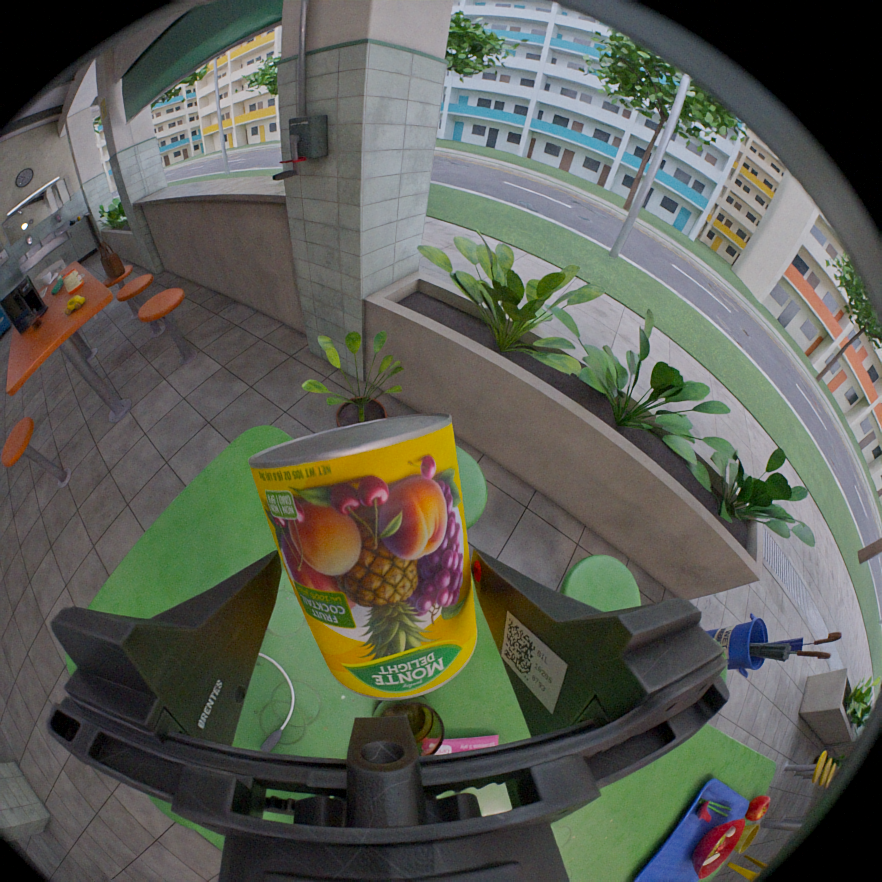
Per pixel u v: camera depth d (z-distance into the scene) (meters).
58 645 0.789
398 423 0.118
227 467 0.492
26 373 0.596
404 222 0.982
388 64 0.338
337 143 0.591
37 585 0.882
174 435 1.357
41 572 0.920
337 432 0.131
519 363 1.129
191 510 0.451
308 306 1.349
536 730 0.073
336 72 0.350
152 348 1.653
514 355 1.148
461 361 1.105
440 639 0.104
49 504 1.089
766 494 0.646
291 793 0.279
